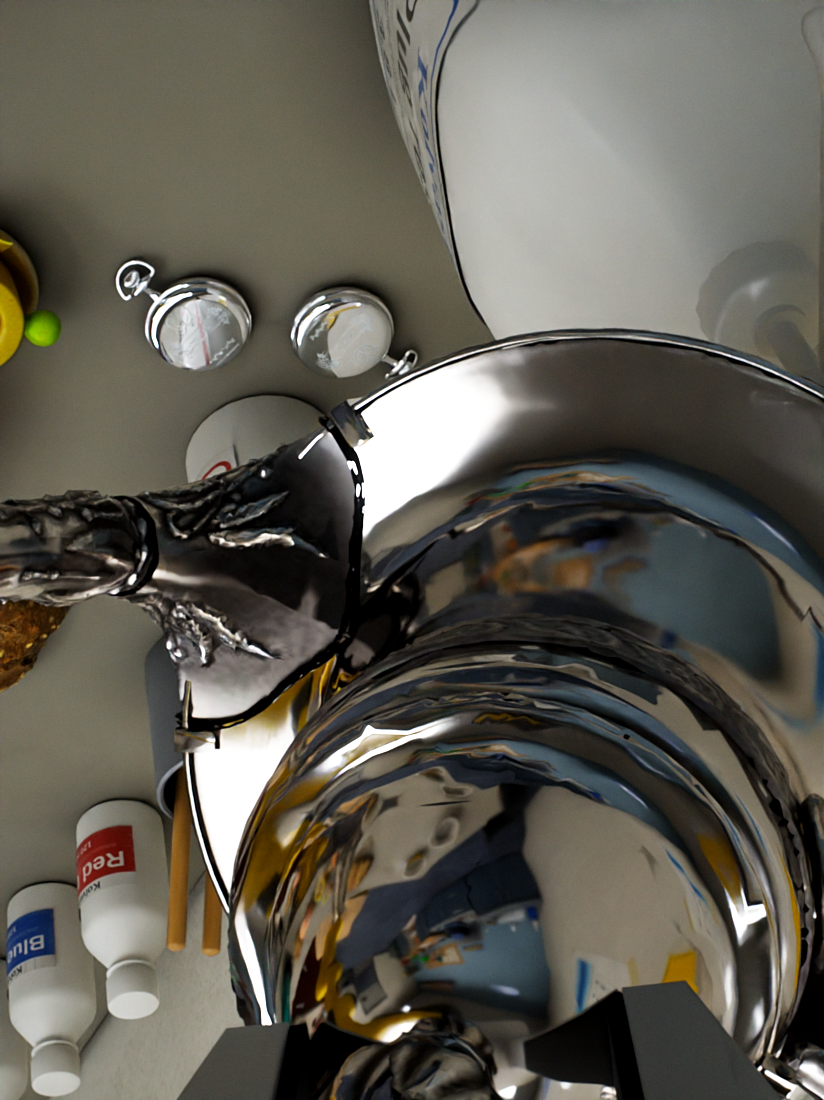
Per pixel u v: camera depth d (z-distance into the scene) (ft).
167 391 2.353
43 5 1.921
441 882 0.555
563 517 0.905
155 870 2.862
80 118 2.033
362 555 0.968
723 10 1.451
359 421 0.959
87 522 0.850
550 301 1.590
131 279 2.175
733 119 1.442
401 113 1.890
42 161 2.063
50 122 2.028
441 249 2.281
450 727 0.625
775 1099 0.465
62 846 3.018
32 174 2.072
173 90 2.033
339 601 0.969
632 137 1.444
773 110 1.445
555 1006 0.533
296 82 2.060
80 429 2.368
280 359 2.355
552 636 0.682
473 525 0.932
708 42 1.447
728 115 1.443
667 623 0.789
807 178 1.449
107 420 2.367
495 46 1.482
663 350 0.919
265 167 2.135
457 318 2.369
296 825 0.644
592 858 0.578
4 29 1.931
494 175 1.524
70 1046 2.875
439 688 0.648
